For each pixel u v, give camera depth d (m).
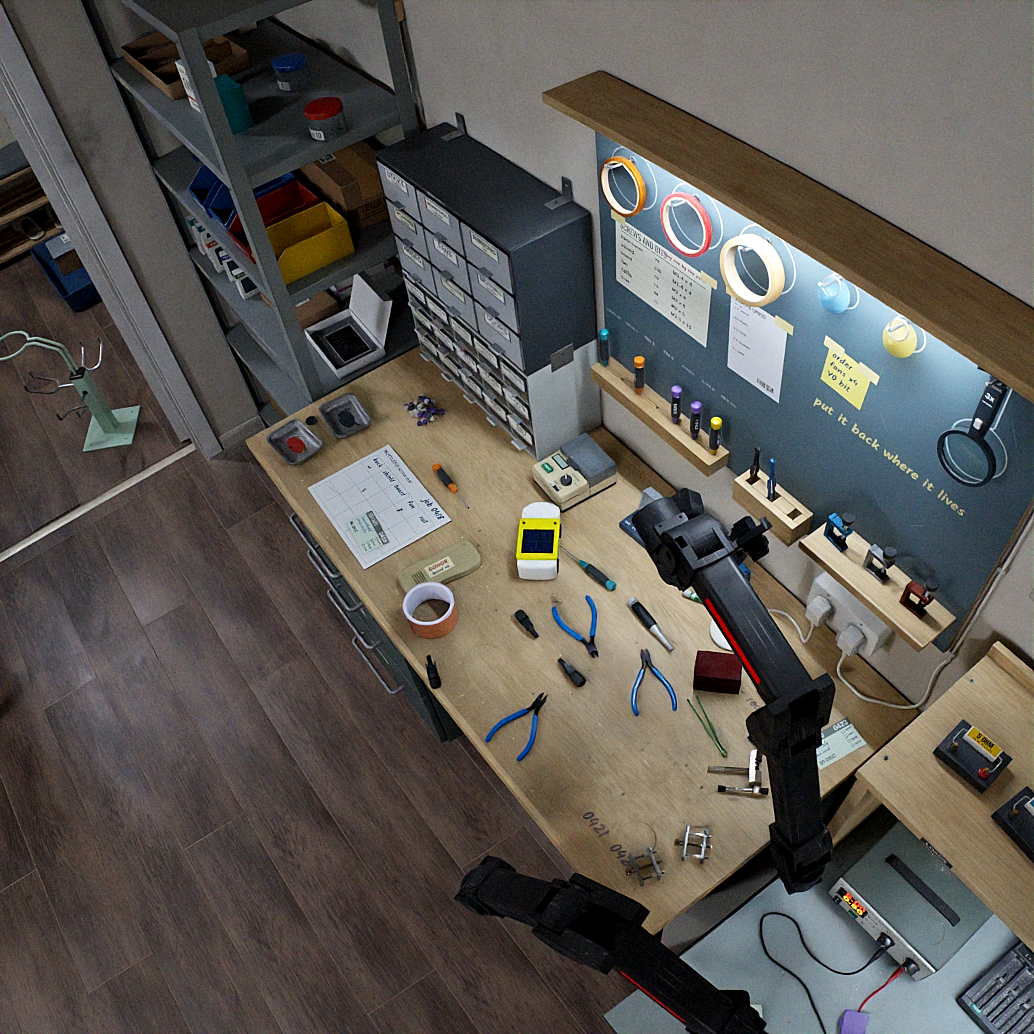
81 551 2.970
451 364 1.950
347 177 1.902
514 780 1.445
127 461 3.206
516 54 1.381
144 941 2.164
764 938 1.361
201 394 2.987
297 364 2.010
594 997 2.009
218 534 2.959
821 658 1.523
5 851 2.335
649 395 1.592
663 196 1.259
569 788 1.429
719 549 1.126
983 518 1.068
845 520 1.246
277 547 2.904
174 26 1.409
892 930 1.257
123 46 2.032
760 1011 1.288
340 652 2.649
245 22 1.432
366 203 1.946
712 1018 0.974
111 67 2.050
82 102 2.144
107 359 3.574
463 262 1.596
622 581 1.657
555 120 1.402
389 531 1.770
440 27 1.520
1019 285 0.864
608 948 0.937
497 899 1.132
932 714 1.133
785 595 1.606
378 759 2.434
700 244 1.252
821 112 0.955
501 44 1.398
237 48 1.952
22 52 1.968
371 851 2.276
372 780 2.398
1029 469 0.962
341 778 2.408
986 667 1.164
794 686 1.036
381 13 1.561
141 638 2.736
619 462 1.826
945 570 1.183
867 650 1.414
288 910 2.194
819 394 1.217
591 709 1.510
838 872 1.411
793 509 1.396
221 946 2.146
